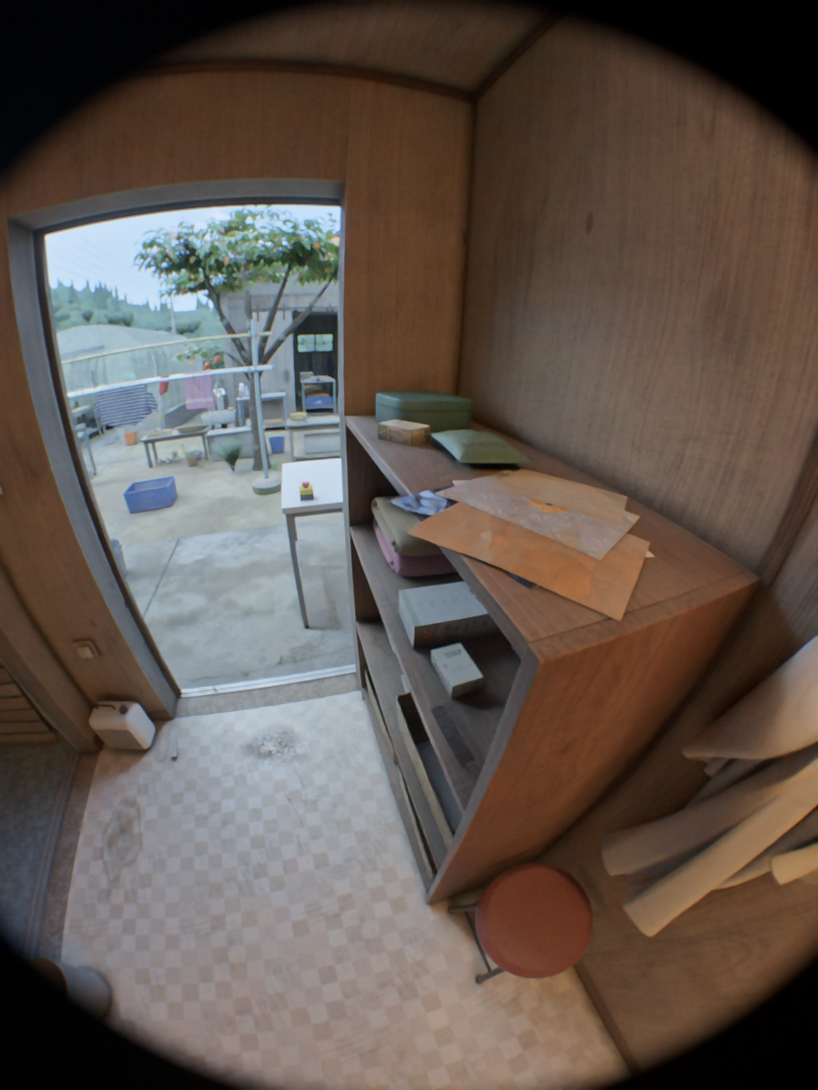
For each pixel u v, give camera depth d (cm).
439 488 49.2
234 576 237.9
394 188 70.2
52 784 97.0
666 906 34.1
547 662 23.4
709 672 40.9
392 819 113.0
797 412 26.7
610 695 31.2
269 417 658.8
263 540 282.9
